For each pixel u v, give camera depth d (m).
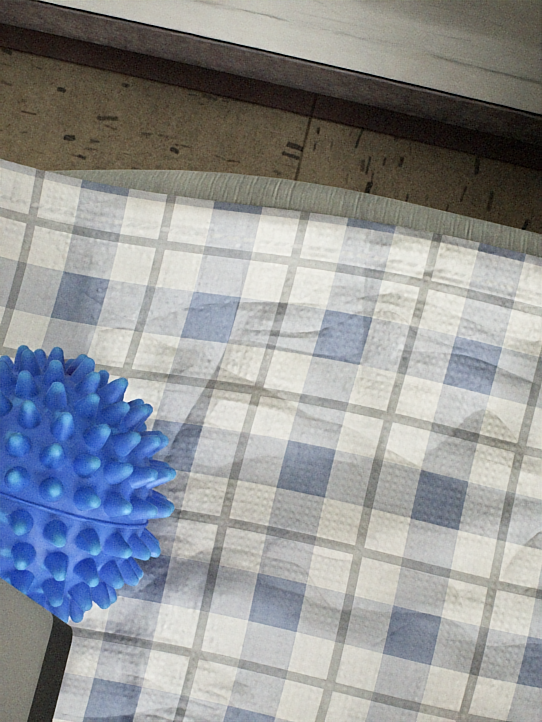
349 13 1.007
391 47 1.071
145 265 0.361
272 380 0.359
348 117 1.267
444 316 0.358
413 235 0.359
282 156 1.267
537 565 0.356
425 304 0.358
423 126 1.265
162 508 0.321
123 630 0.358
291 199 0.365
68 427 0.304
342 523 0.358
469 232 0.364
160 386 0.360
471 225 0.367
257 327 0.359
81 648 0.359
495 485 0.357
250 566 0.358
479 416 0.357
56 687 0.087
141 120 1.273
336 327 0.359
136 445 0.313
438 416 0.358
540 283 0.358
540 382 0.357
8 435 0.305
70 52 1.277
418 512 0.357
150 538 0.326
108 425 0.315
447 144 1.263
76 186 0.362
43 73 1.277
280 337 0.359
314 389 0.359
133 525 0.317
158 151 1.271
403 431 0.358
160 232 0.361
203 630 0.358
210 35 1.165
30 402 0.303
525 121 1.183
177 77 1.273
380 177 1.264
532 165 1.260
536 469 0.357
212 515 0.359
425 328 0.358
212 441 0.359
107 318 0.361
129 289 0.361
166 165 1.270
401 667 0.356
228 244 0.360
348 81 1.195
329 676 0.356
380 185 1.264
